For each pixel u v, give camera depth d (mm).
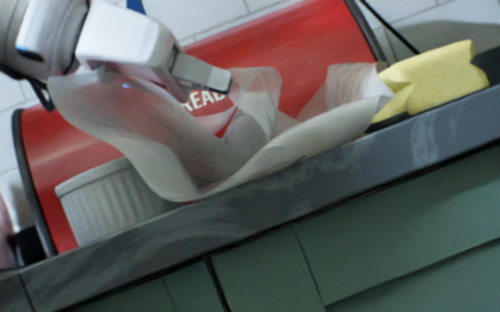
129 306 1040
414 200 1045
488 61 1628
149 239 1006
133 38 1048
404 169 1010
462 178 1045
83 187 1049
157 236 1006
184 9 1637
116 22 1052
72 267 1005
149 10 1637
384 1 1641
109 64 1120
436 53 1116
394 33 1555
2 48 1124
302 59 1305
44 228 1268
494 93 1012
